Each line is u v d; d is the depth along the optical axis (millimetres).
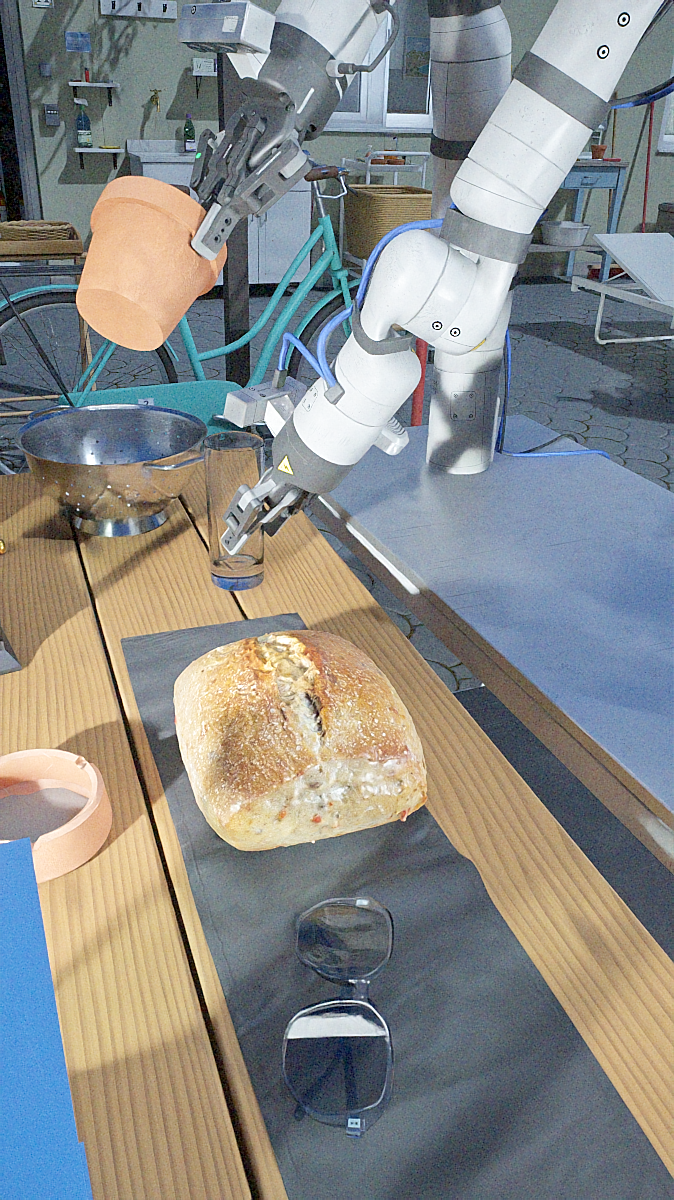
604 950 569
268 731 612
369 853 635
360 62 715
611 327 5691
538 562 1044
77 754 667
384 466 1301
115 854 628
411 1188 440
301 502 910
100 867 617
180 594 955
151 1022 516
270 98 701
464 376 1218
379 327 712
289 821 604
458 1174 447
